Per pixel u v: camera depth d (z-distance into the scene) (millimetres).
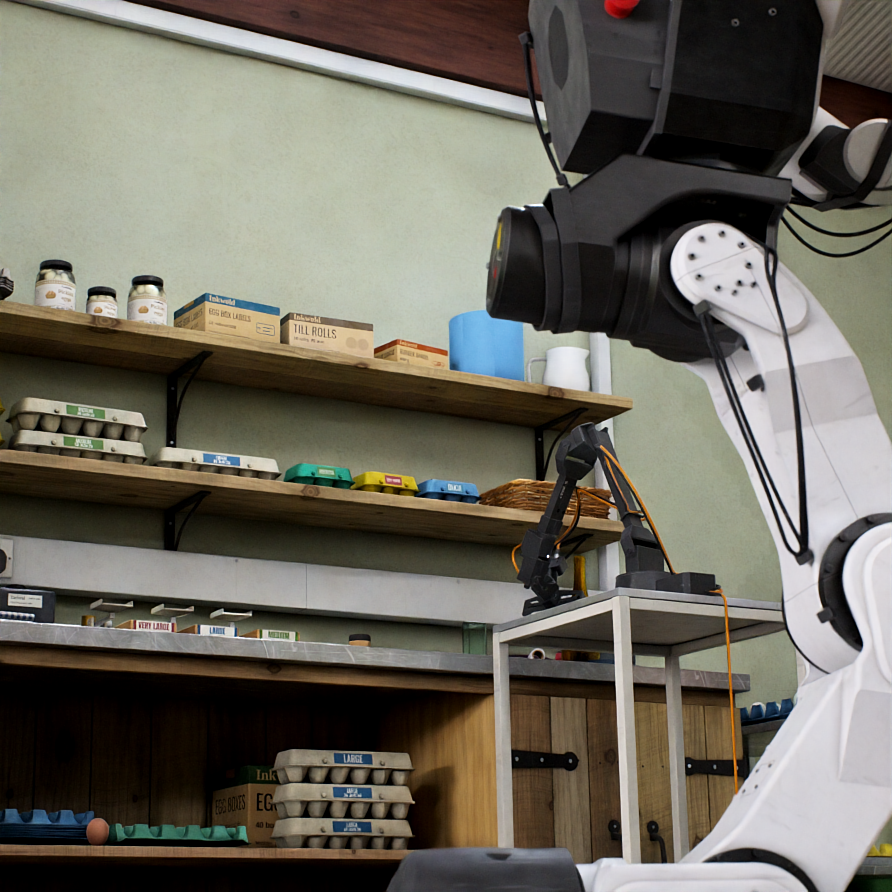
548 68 2031
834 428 1858
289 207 4866
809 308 1854
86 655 3710
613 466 4051
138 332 4271
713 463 5379
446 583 4755
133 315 4396
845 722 1772
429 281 5032
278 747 4490
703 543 5294
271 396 4713
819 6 1920
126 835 3892
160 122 4734
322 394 4753
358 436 4812
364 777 4106
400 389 4726
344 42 4986
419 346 4726
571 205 1866
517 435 5060
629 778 3533
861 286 5838
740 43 1885
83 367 4477
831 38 1954
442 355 4768
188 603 4447
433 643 4783
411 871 1702
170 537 4481
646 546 3992
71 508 4381
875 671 1761
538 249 1858
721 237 1855
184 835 3897
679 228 1884
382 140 5061
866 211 5925
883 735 1765
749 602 3772
